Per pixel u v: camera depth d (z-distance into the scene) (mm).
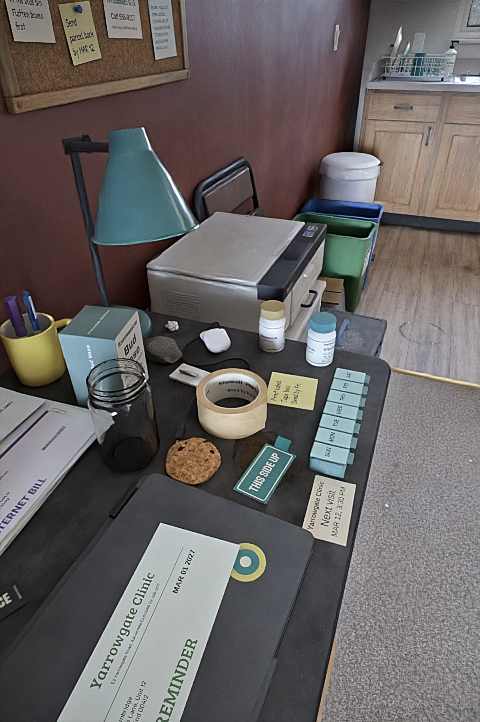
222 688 384
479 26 3104
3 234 759
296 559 476
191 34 1159
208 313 1054
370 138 3082
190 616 429
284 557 478
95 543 503
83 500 567
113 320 663
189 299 1052
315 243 1151
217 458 604
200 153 1334
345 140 3349
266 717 387
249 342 846
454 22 3132
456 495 1451
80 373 671
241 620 428
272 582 457
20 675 394
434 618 1151
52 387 747
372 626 1138
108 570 469
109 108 934
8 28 679
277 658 423
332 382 749
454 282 2643
